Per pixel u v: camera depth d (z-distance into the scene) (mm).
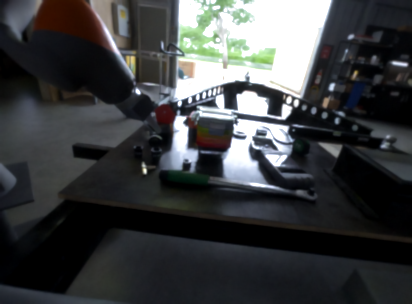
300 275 982
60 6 326
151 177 603
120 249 990
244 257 1038
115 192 519
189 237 667
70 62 345
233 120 675
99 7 3951
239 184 584
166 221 642
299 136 1181
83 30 343
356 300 450
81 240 512
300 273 991
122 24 4661
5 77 4310
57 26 324
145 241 1052
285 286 922
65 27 328
